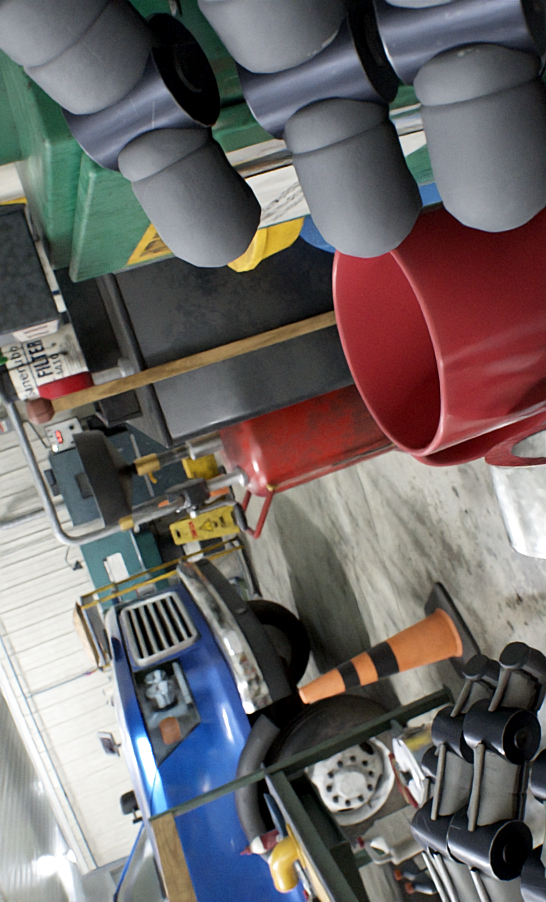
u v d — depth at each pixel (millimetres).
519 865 209
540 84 80
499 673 238
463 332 240
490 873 205
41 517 9204
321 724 4226
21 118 434
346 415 2537
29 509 9364
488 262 244
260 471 2502
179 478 8962
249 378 1439
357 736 3429
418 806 3174
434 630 3154
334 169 96
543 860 197
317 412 2515
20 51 86
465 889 232
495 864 205
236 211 102
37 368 1613
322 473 2631
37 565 9454
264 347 1441
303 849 2863
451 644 3149
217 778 4162
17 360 1603
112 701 8809
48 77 89
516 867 209
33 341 1623
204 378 1416
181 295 1391
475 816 211
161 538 9401
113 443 8685
